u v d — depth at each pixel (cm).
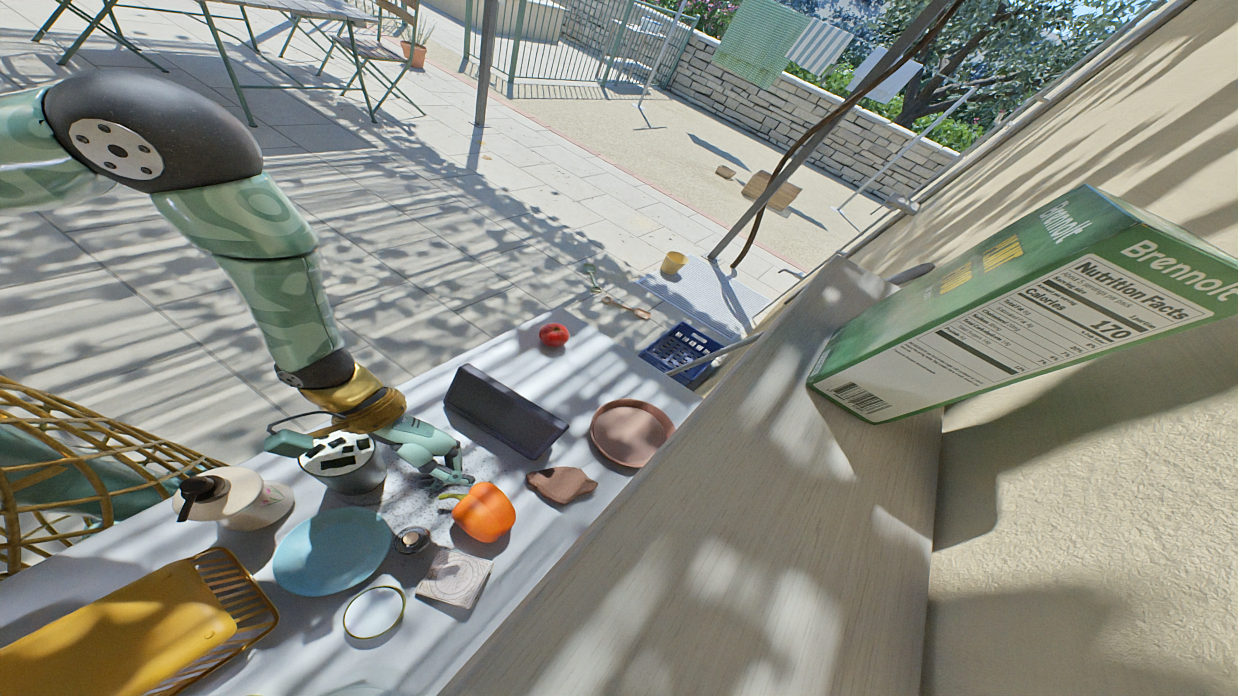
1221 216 29.5
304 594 43.1
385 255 196.7
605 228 282.0
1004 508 22.4
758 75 470.7
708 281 274.4
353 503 52.0
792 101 580.5
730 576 18.1
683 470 21.2
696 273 277.5
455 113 338.6
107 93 16.8
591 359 82.6
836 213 478.5
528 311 200.3
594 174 339.8
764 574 18.7
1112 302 17.2
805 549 20.2
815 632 17.6
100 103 16.7
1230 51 56.5
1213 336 22.0
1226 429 17.8
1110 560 16.8
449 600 45.9
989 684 16.3
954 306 21.2
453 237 222.7
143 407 120.7
